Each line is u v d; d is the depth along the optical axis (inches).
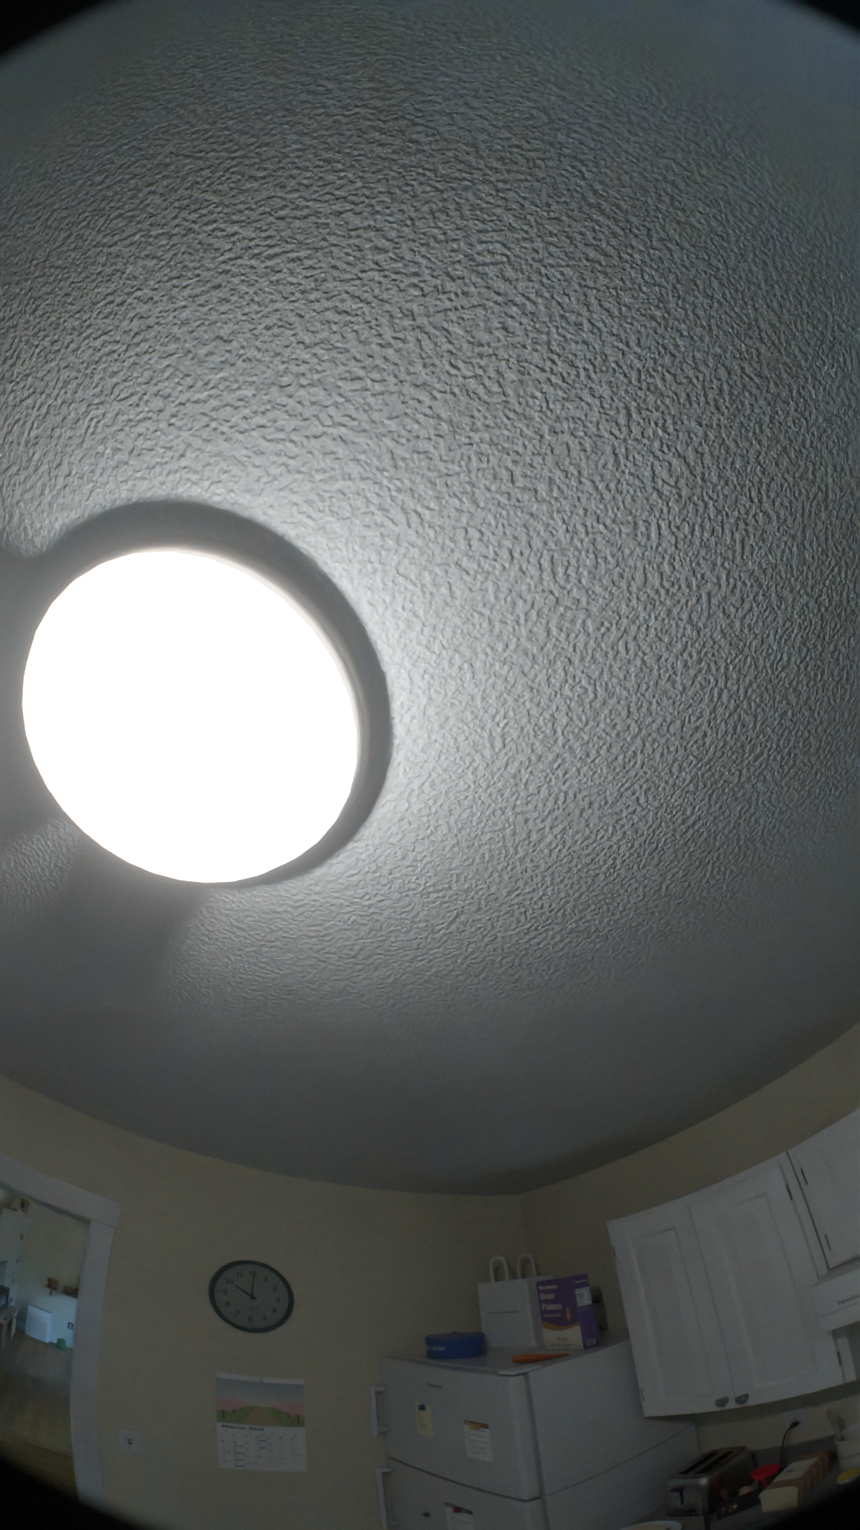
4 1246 78.85
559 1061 32.54
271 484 12.83
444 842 20.20
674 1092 40.85
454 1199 60.94
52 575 13.19
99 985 25.29
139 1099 36.64
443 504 13.60
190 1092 34.45
